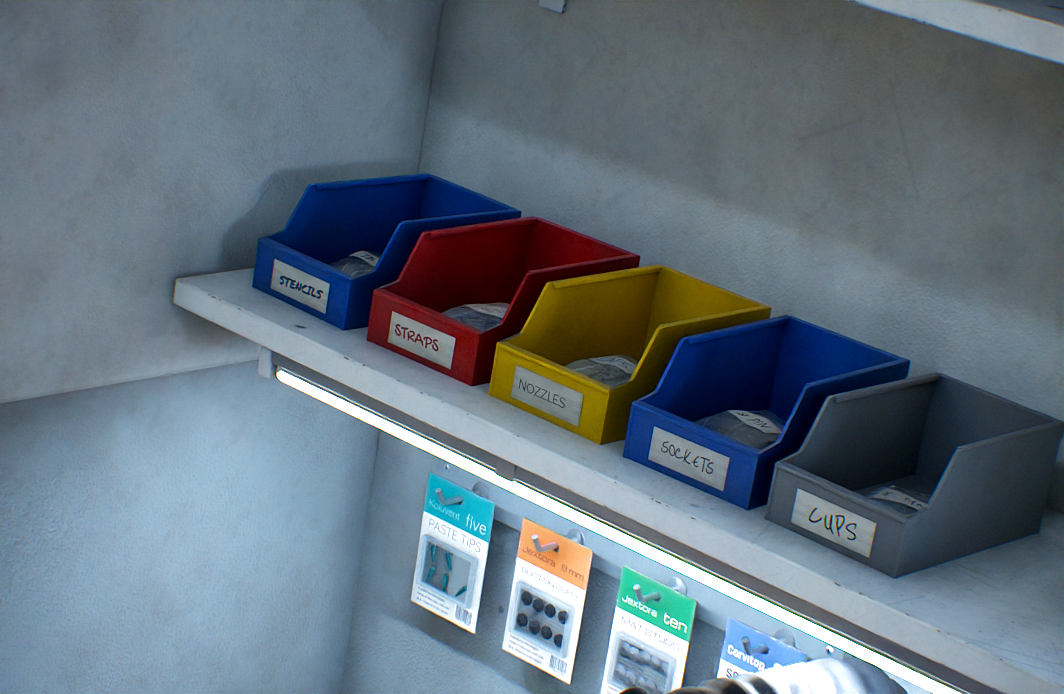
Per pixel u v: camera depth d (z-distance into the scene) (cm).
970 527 160.5
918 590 154.5
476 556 202.7
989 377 174.3
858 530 157.0
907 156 176.5
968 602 153.9
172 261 190.6
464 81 202.7
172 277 191.1
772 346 177.9
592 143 194.9
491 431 170.7
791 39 181.7
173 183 188.2
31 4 173.6
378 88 200.8
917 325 177.7
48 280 182.4
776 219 184.5
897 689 162.8
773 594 157.8
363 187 195.2
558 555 196.9
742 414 170.8
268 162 194.6
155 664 202.8
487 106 201.4
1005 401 167.6
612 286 182.0
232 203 193.2
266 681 213.2
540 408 173.0
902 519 154.6
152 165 186.1
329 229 194.1
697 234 189.3
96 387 189.0
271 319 184.2
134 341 190.3
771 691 153.7
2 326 180.6
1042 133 169.4
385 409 178.0
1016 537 165.3
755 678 154.5
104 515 193.6
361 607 217.8
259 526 206.6
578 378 170.4
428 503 205.4
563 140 196.7
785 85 182.5
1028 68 169.5
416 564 207.3
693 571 162.0
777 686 154.3
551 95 197.0
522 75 198.7
